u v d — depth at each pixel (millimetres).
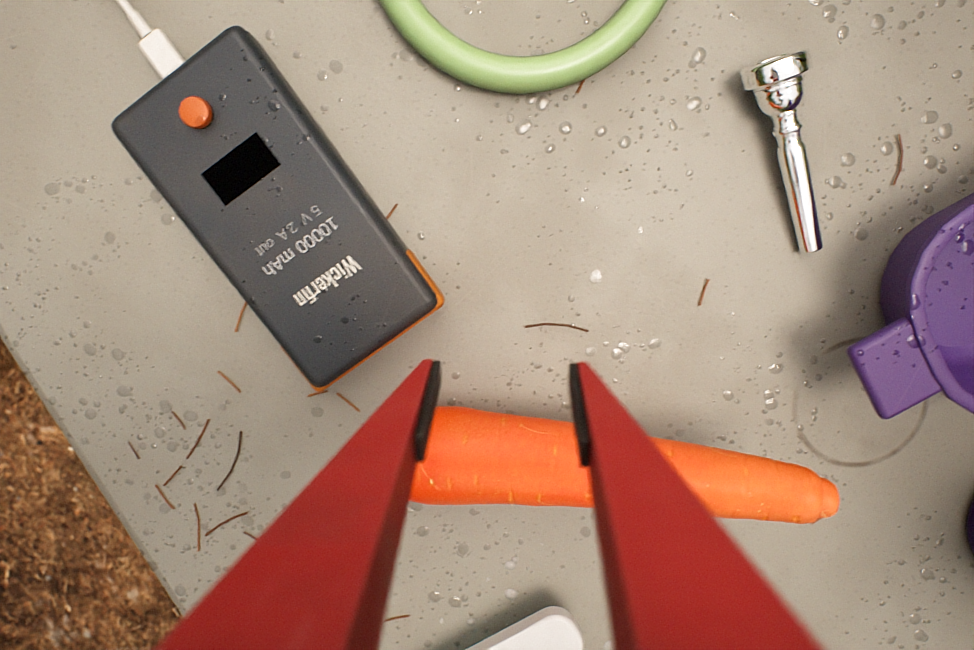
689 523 99
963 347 304
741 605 84
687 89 289
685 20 284
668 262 302
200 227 276
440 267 302
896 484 321
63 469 1101
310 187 273
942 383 266
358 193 275
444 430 276
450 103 290
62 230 300
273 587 89
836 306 305
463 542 326
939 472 319
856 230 299
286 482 321
